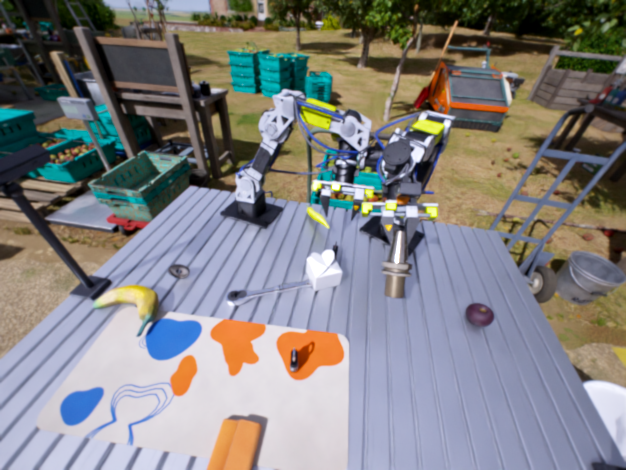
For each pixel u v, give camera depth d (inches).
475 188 116.06
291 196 102.21
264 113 25.69
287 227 33.48
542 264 69.25
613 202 113.85
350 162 26.39
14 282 64.52
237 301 23.70
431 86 211.50
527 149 159.56
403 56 161.04
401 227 30.49
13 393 17.83
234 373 19.49
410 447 16.76
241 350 20.85
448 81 179.67
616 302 70.72
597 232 95.12
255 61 215.98
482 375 20.52
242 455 15.32
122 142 100.04
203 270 27.82
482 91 177.35
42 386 18.16
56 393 17.75
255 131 155.19
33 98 185.35
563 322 64.60
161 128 151.12
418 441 17.41
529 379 20.46
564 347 59.41
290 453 16.08
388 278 21.46
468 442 17.50
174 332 21.67
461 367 20.93
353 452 16.42
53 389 18.06
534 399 19.34
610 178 131.84
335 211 36.86
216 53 420.74
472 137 170.36
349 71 353.20
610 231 92.53
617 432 34.71
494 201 108.36
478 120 177.64
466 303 25.83
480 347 22.33
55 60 107.41
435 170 128.00
